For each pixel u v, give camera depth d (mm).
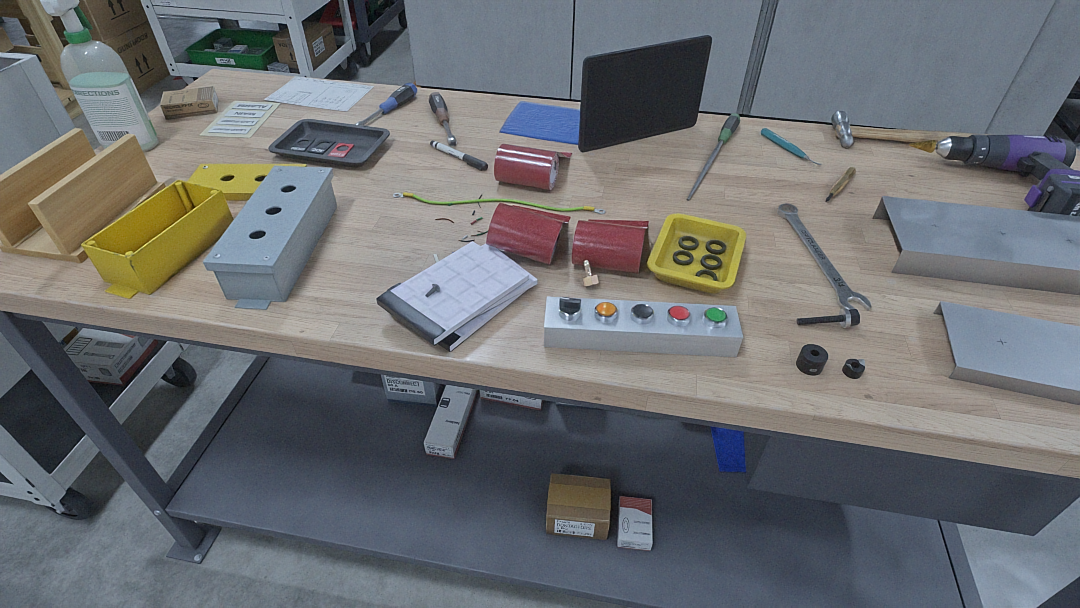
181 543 1459
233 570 1448
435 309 778
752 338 793
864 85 2541
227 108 1257
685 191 1045
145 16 3272
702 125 1221
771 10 2448
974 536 1523
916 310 834
